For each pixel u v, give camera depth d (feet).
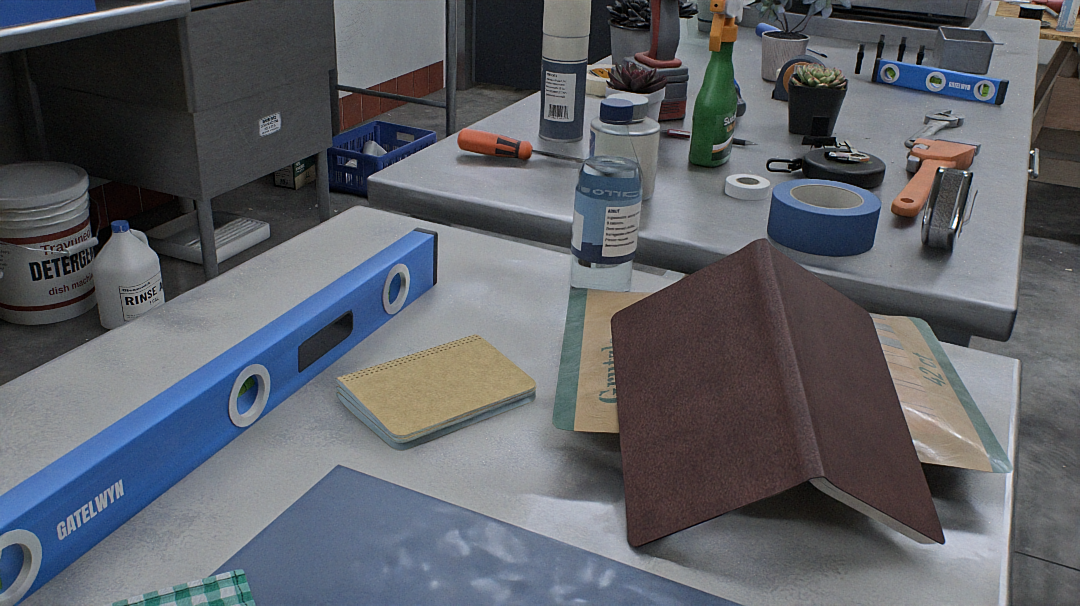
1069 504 7.310
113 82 9.112
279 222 11.541
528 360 2.949
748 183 4.159
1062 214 12.841
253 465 2.405
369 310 2.991
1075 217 12.759
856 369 2.434
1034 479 7.571
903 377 2.653
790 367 2.210
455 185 4.074
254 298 3.209
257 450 2.461
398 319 3.136
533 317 3.205
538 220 3.857
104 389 2.672
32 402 2.598
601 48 16.272
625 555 2.191
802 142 4.614
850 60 6.535
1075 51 11.046
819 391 2.233
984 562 2.248
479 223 3.978
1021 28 7.795
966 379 3.008
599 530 2.262
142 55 8.841
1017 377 3.042
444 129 15.156
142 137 9.317
